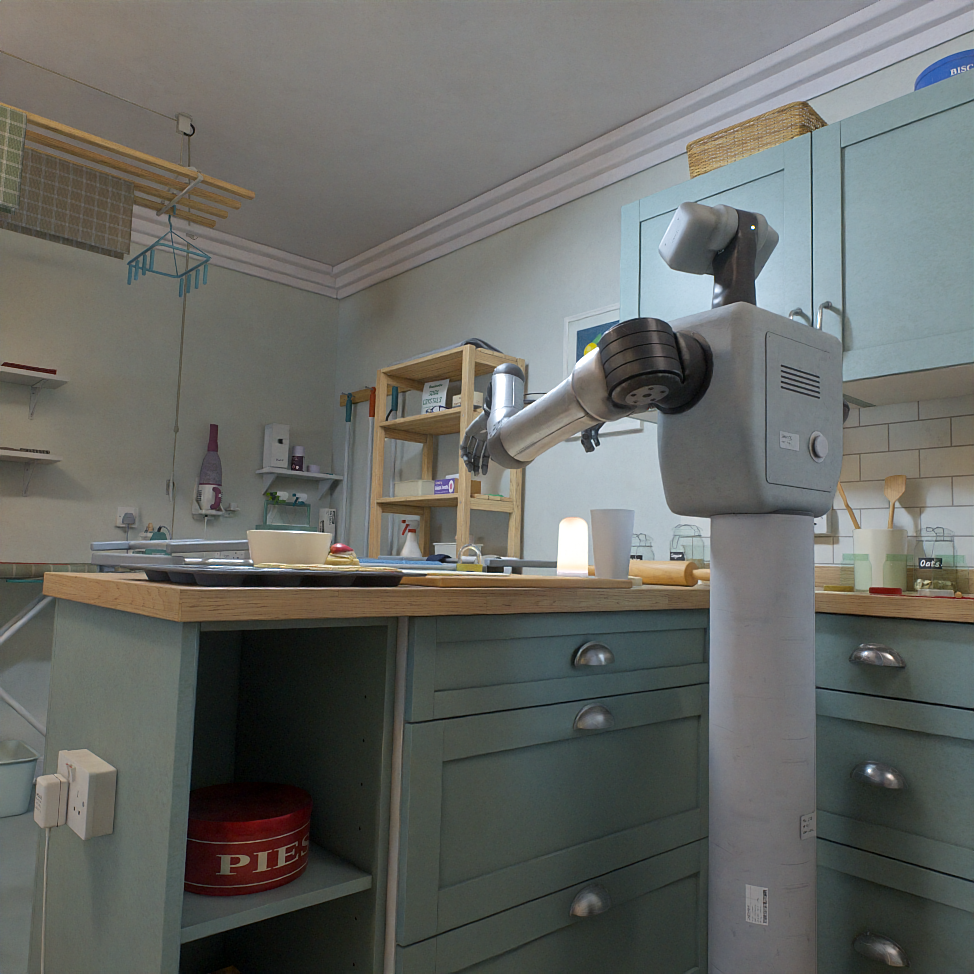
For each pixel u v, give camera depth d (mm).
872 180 1870
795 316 1978
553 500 2997
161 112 2777
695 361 1131
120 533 3506
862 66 2220
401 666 1167
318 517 4166
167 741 933
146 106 2742
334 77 2543
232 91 2638
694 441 1163
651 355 1085
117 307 3542
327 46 2390
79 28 2343
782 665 1126
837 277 1906
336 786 1235
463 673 1219
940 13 2046
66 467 3373
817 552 2223
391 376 3394
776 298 2029
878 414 2130
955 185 1733
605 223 2917
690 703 1598
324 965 1219
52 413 3347
